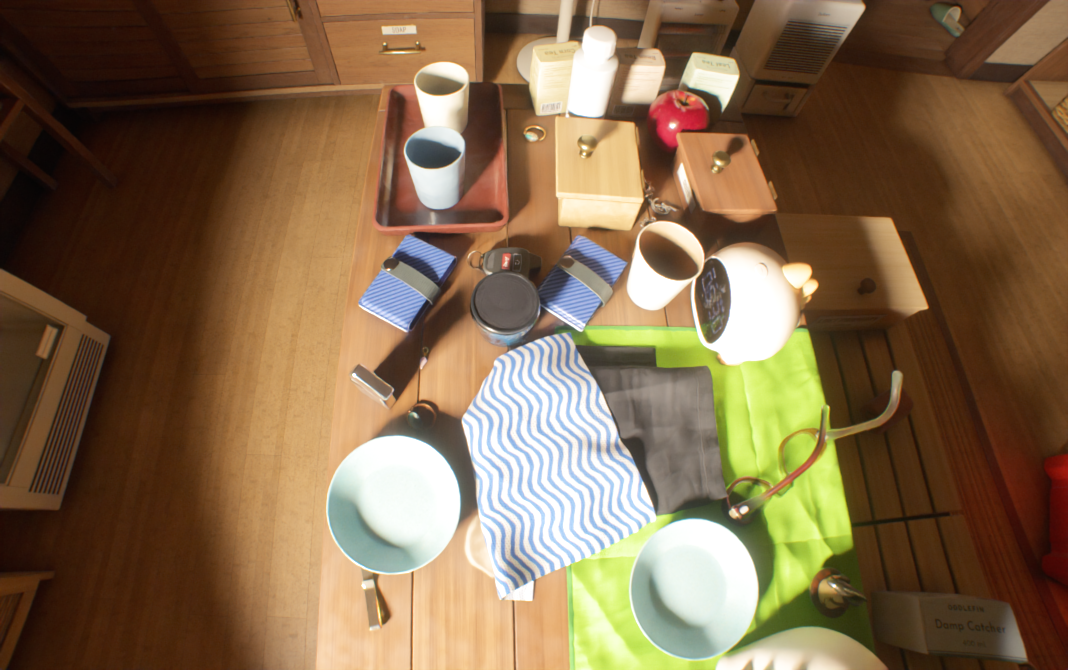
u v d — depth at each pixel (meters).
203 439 1.141
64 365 1.021
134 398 1.168
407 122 0.609
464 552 0.421
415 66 1.457
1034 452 1.237
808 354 0.510
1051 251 1.547
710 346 0.480
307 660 0.966
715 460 0.456
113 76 1.400
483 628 0.397
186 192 1.436
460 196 0.555
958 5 2.162
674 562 0.421
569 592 0.411
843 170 1.622
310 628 0.993
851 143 1.684
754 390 0.494
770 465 0.463
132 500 1.069
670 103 0.563
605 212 0.534
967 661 0.652
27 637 0.941
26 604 0.912
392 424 0.463
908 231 1.532
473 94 0.630
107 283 1.296
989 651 0.573
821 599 0.400
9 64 1.314
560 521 0.428
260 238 1.378
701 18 1.400
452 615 0.399
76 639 0.945
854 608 0.410
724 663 0.374
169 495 1.081
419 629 0.393
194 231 1.379
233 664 0.950
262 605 1.004
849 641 0.341
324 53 1.389
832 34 1.360
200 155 1.498
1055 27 1.719
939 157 1.700
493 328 0.457
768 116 1.702
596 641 0.396
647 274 0.470
